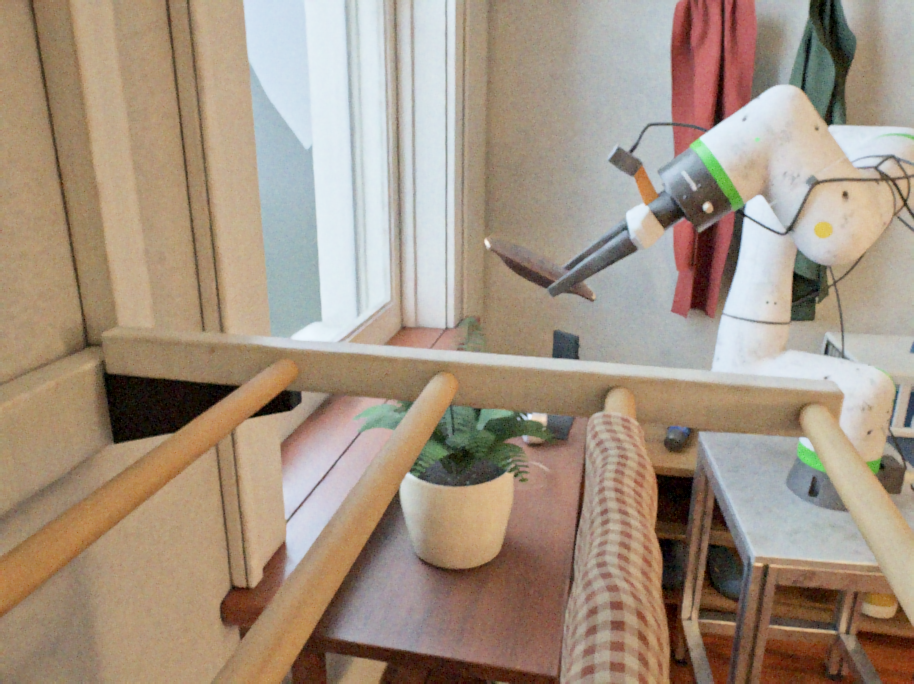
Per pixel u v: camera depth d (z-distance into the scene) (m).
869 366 1.237
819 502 1.271
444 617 0.819
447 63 1.472
